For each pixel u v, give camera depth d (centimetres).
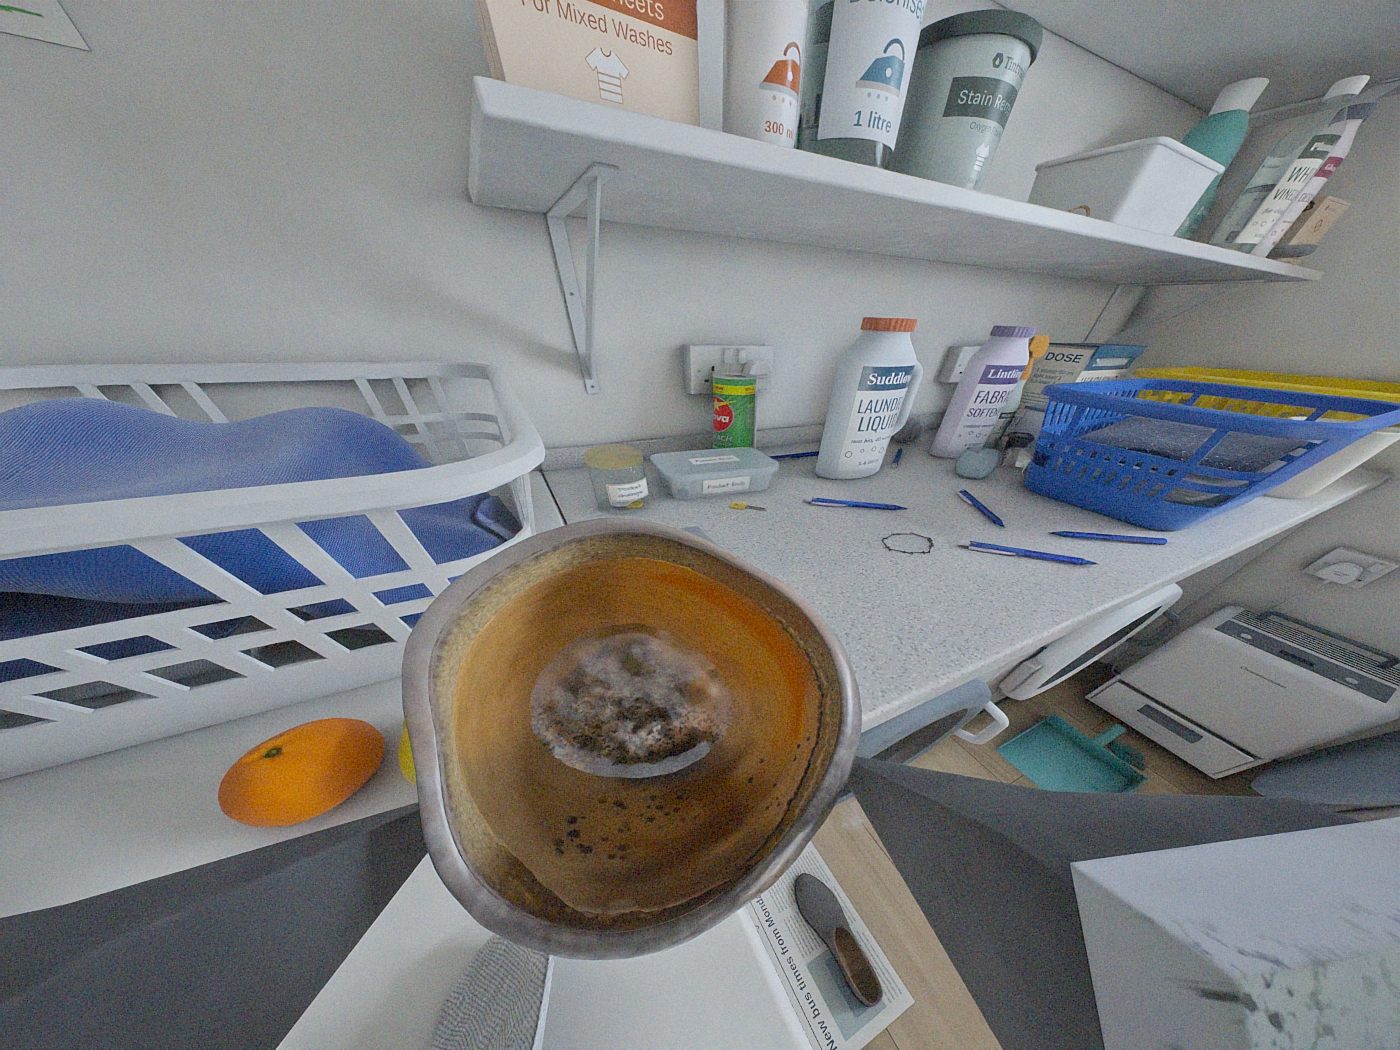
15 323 36.0
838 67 30.4
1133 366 106.4
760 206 39.0
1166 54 57.7
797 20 26.8
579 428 63.6
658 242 51.8
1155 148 43.4
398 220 41.4
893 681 29.5
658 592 11.5
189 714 22.8
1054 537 50.5
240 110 33.7
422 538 31.4
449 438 53.6
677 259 53.9
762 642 11.1
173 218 35.8
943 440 76.2
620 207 41.4
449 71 36.7
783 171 29.9
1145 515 52.4
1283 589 97.2
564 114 23.6
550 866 7.3
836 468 64.1
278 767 18.5
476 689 9.1
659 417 68.1
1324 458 54.3
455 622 7.1
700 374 63.2
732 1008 15.3
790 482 64.2
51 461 25.4
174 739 23.9
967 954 5.1
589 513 52.1
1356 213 73.9
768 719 10.8
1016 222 41.4
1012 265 71.3
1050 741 109.8
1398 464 78.8
